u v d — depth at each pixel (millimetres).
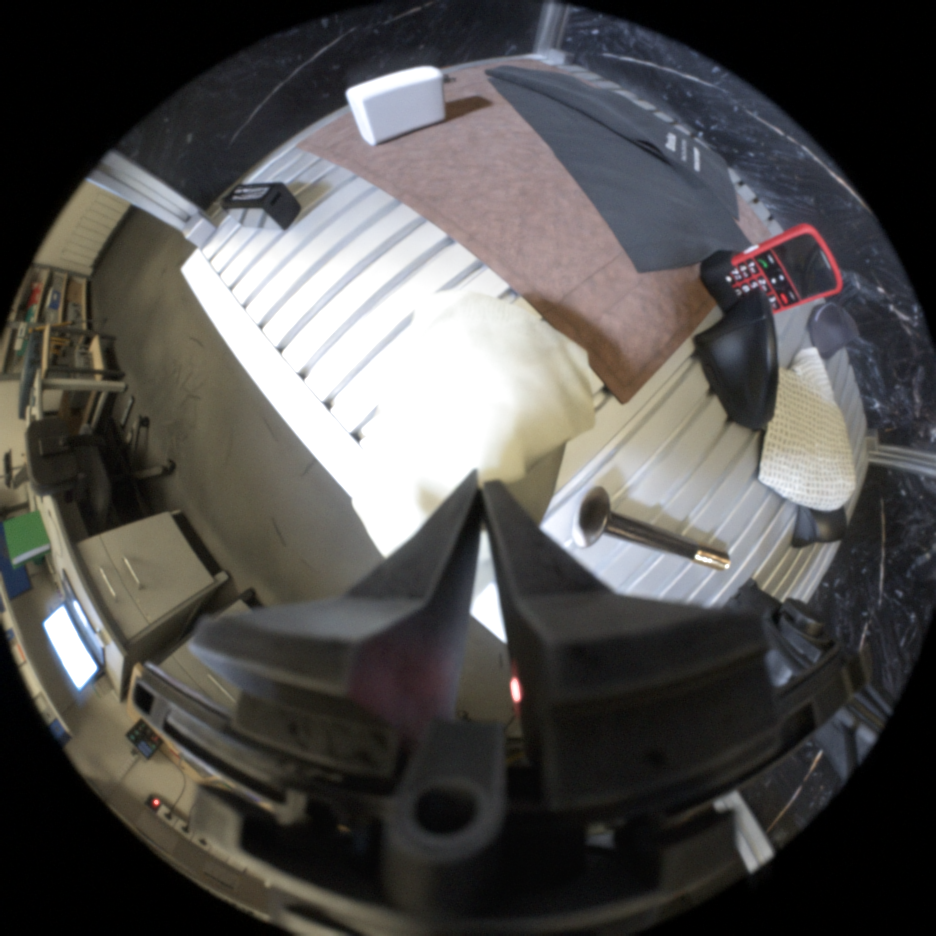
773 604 181
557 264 192
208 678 666
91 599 412
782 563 231
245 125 102
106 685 425
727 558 208
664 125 151
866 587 143
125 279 924
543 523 221
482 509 91
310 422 213
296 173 176
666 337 198
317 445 215
